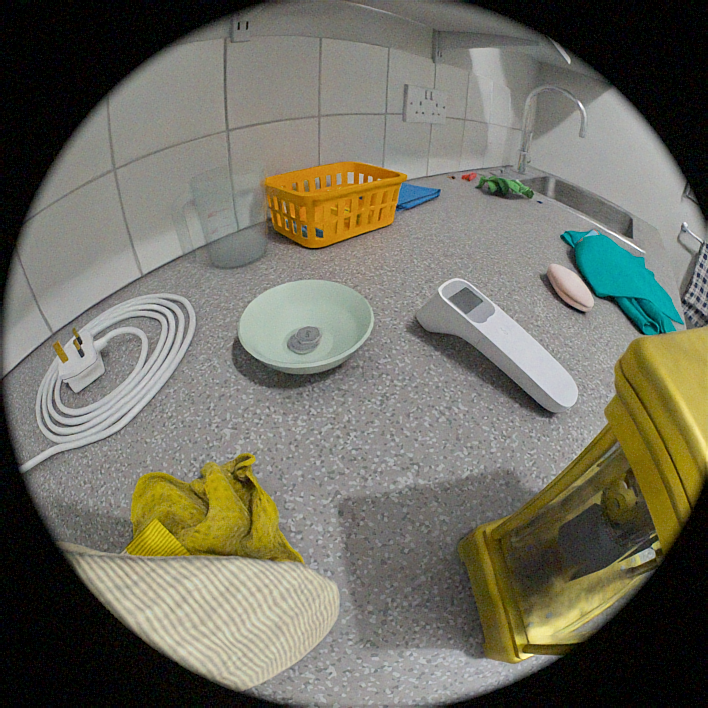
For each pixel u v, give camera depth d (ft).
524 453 0.645
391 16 1.087
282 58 0.961
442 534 0.525
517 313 1.007
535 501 0.313
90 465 0.547
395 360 0.840
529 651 0.245
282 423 0.695
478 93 2.017
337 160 1.572
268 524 0.430
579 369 0.831
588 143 2.713
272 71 0.983
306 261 1.188
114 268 1.007
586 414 0.714
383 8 0.950
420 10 0.929
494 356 0.741
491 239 1.419
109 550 0.414
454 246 1.327
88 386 0.718
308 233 1.193
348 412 0.723
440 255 1.257
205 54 0.722
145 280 1.121
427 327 0.886
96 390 0.712
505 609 0.328
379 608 0.423
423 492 0.590
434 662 0.336
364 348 0.867
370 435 0.682
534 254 1.351
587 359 0.862
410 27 1.217
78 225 0.780
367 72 1.298
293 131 1.279
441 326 0.833
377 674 0.322
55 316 0.851
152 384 0.731
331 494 0.584
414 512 0.560
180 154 0.968
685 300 2.542
